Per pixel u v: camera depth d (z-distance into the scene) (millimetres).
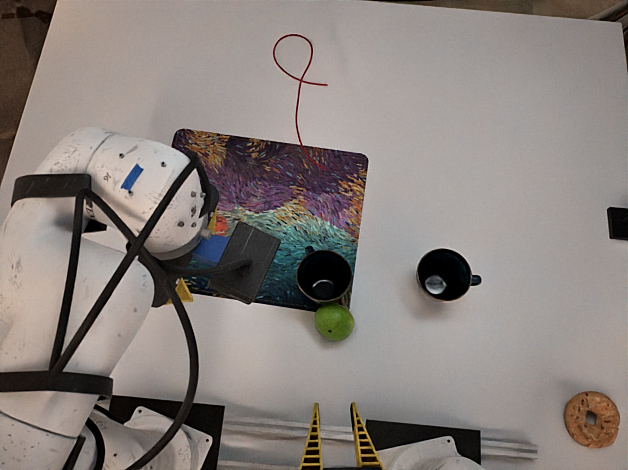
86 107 1172
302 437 960
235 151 1141
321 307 988
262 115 1173
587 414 981
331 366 1001
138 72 1204
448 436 935
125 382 986
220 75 1205
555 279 1063
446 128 1170
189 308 1032
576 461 955
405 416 975
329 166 1133
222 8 1265
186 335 420
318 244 1076
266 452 951
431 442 866
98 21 1247
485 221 1101
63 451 422
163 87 1192
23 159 1129
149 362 998
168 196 432
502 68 1223
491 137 1164
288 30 1247
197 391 983
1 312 446
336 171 1130
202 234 544
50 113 1166
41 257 439
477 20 1266
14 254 439
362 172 1130
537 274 1066
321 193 1113
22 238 445
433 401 984
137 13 1256
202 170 512
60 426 416
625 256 1081
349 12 1267
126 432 690
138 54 1219
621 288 1059
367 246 1079
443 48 1238
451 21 1263
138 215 461
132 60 1214
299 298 1040
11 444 396
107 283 398
